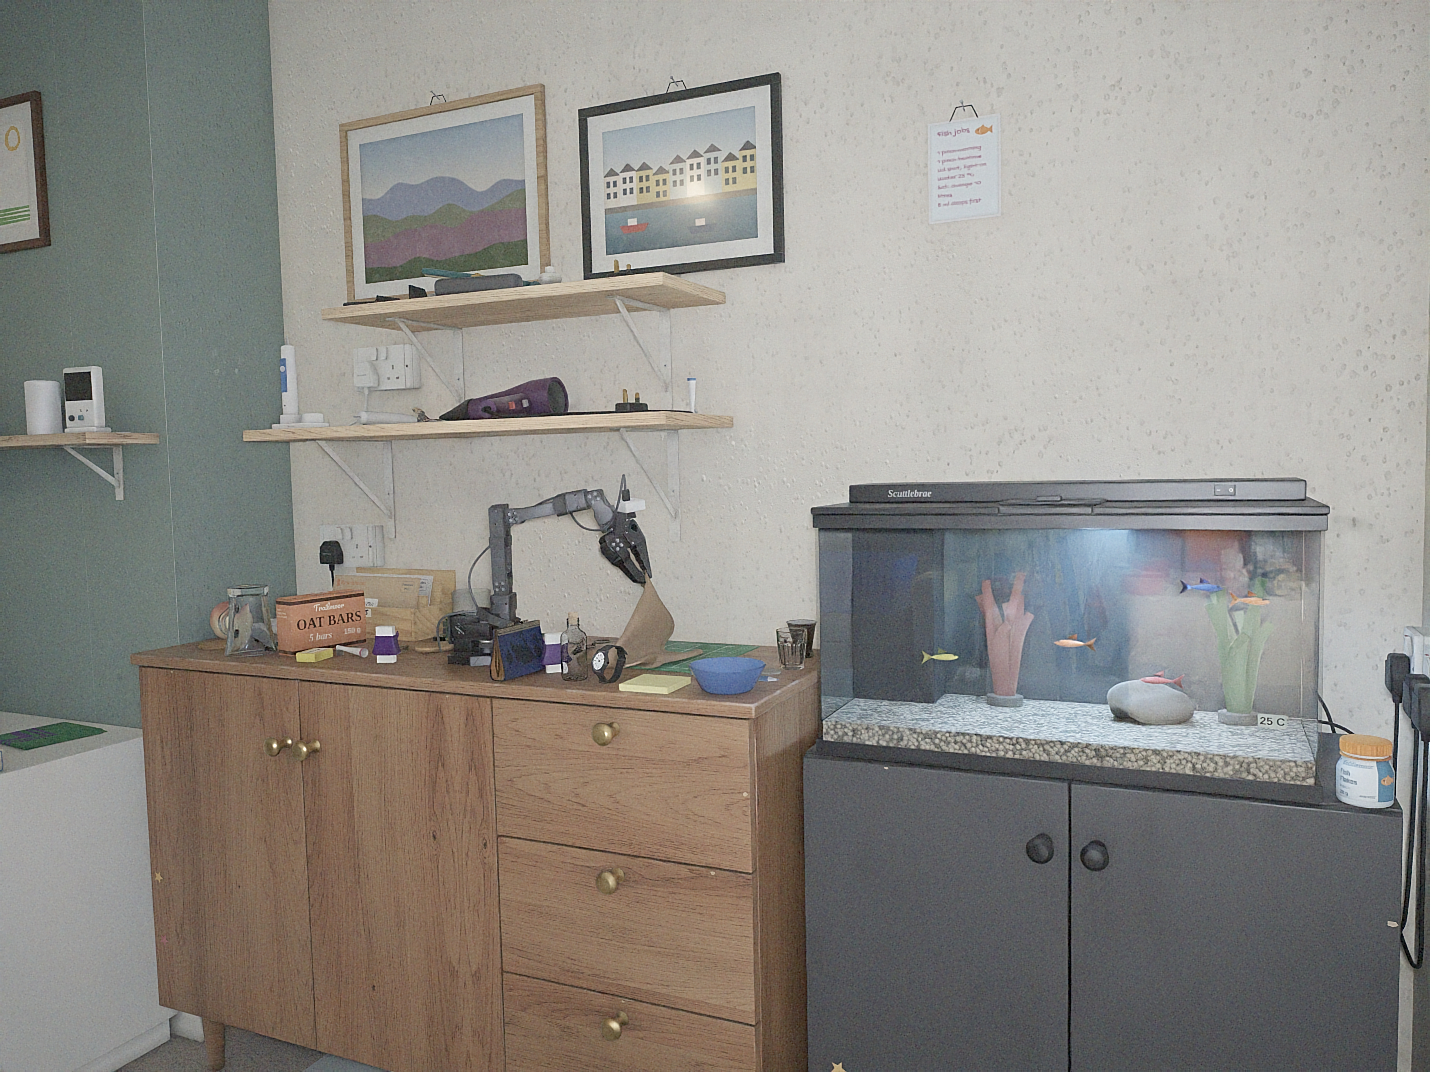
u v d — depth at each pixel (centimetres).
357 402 222.1
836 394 178.5
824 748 144.6
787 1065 155.4
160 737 190.5
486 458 209.3
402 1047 171.5
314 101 221.2
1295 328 149.7
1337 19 144.9
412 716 165.7
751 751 142.7
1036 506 130.6
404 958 170.0
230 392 216.8
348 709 171.2
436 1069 168.9
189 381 208.0
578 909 155.2
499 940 161.8
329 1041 178.3
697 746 145.1
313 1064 197.1
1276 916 121.8
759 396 184.3
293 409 204.2
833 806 143.6
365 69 215.0
